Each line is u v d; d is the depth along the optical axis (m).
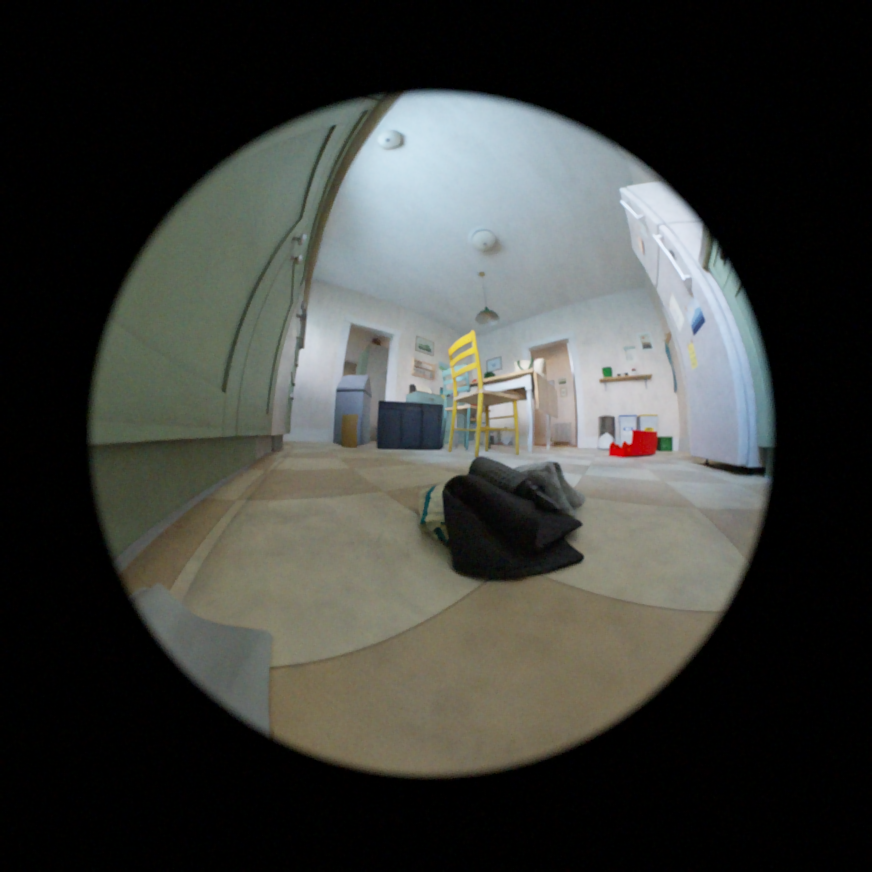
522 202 0.870
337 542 0.170
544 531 0.166
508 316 3.291
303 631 0.055
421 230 1.479
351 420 1.579
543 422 4.527
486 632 0.071
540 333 3.027
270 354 0.428
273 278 0.230
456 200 1.010
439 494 0.240
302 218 0.186
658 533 0.105
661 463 0.528
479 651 0.057
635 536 0.123
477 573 0.127
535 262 1.752
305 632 0.055
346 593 0.100
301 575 0.105
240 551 0.100
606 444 1.731
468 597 0.106
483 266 2.061
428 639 0.068
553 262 1.640
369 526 0.219
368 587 0.111
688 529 0.073
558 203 0.711
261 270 0.171
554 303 2.543
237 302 0.144
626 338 1.723
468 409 1.789
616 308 1.735
